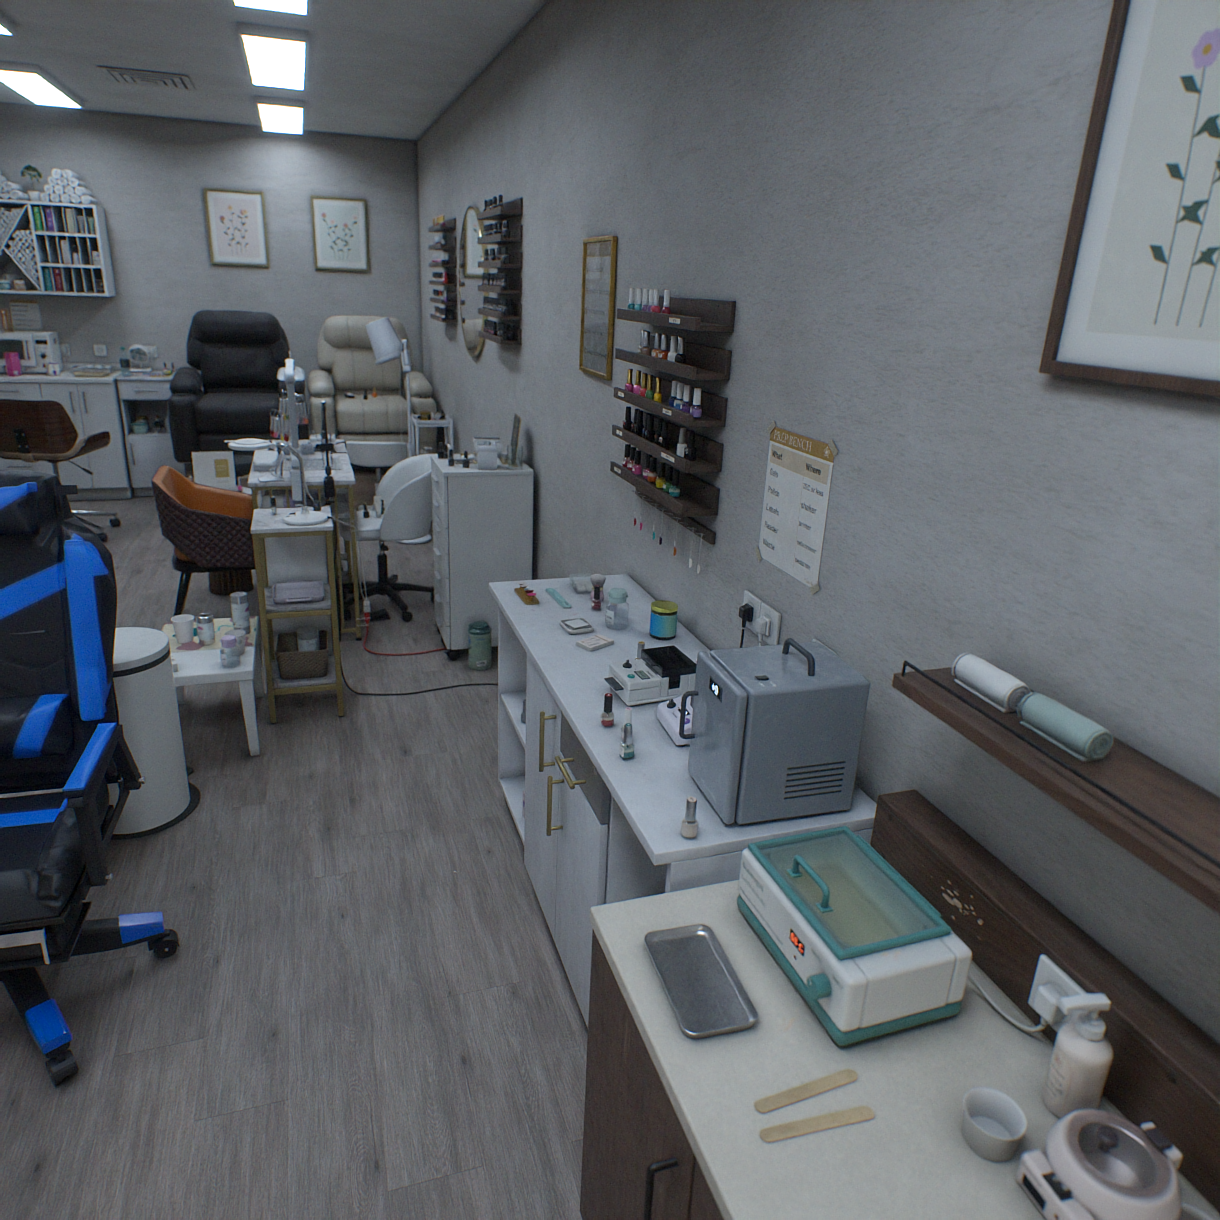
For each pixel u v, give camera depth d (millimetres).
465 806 3013
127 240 6602
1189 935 1075
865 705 1551
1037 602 1267
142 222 6594
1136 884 1142
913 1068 1144
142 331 6829
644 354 2411
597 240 2943
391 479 4785
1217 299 976
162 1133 1833
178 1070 1977
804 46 1734
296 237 6946
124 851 2703
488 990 2239
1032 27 1206
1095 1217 923
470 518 3934
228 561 4121
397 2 3457
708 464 2224
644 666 2057
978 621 1383
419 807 2995
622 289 2797
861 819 1612
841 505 1720
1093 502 1164
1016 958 1244
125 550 5521
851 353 1655
